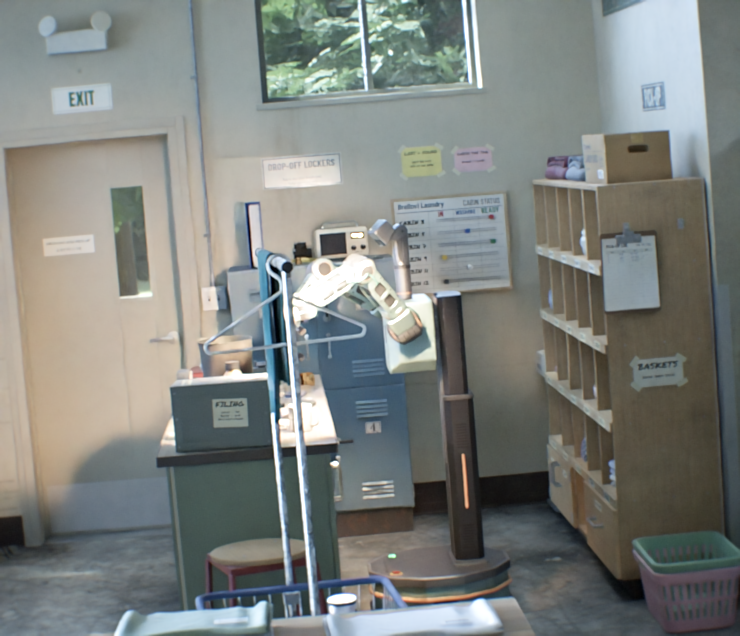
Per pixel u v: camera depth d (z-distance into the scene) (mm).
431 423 9196
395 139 9064
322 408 6818
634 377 7072
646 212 7022
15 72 8916
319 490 6022
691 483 7125
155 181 9159
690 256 7047
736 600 6625
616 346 7059
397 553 7228
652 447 7102
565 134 9114
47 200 9132
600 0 8836
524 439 9233
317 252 8837
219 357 6611
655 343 7068
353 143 9052
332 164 9051
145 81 8961
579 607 7124
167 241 9188
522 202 9130
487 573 6831
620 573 7141
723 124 6941
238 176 9031
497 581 6897
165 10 8937
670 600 6581
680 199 7026
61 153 9116
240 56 8980
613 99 8757
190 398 5994
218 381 6043
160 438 9270
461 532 6921
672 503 7127
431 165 9084
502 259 9134
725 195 6965
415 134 9068
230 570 5556
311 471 6015
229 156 9019
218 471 5996
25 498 9088
